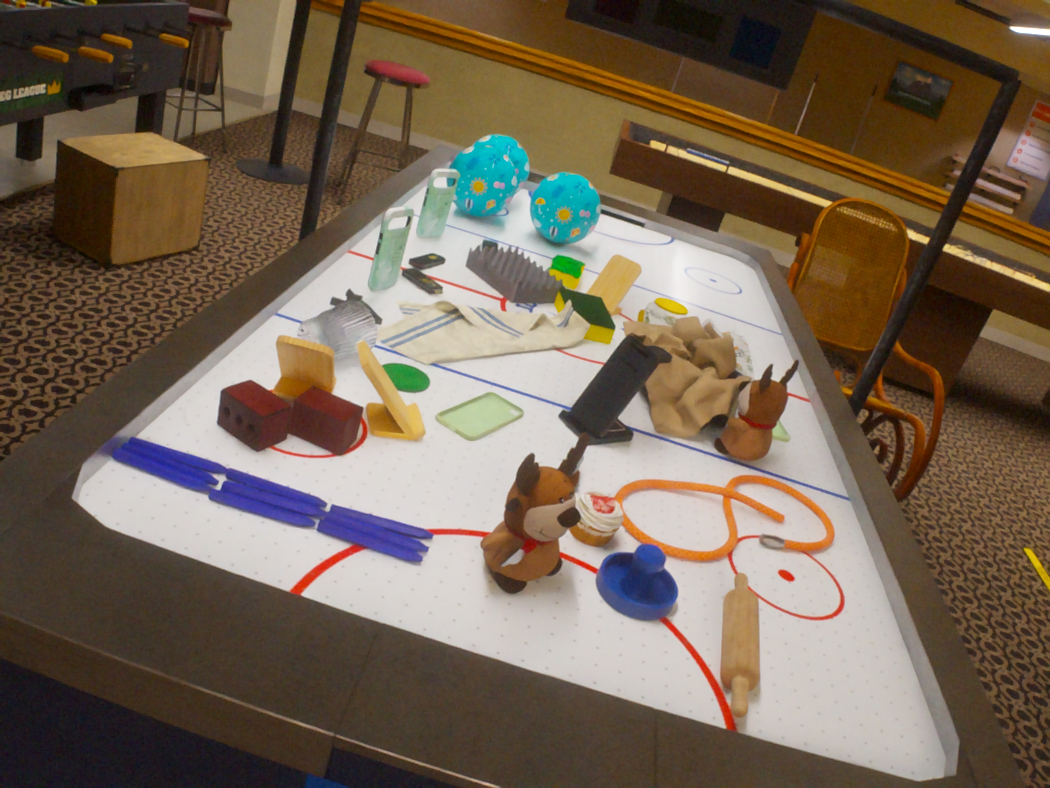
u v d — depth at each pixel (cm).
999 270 417.0
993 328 602.4
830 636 98.2
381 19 569.7
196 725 66.2
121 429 90.1
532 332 154.1
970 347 417.8
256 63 568.2
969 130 1046.3
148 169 290.6
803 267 307.8
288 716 64.3
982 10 826.0
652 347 127.0
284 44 580.1
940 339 418.5
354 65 587.9
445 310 151.0
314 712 65.4
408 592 85.2
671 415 136.9
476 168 199.3
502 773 65.3
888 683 93.1
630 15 133.9
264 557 83.5
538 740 69.2
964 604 260.4
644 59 1073.2
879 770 80.3
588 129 585.3
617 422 129.4
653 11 133.0
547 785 65.4
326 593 81.6
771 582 104.9
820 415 156.4
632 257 219.1
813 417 157.7
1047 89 943.4
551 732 70.4
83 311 266.3
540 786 65.1
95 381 233.9
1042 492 366.6
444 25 565.8
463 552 93.3
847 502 130.5
